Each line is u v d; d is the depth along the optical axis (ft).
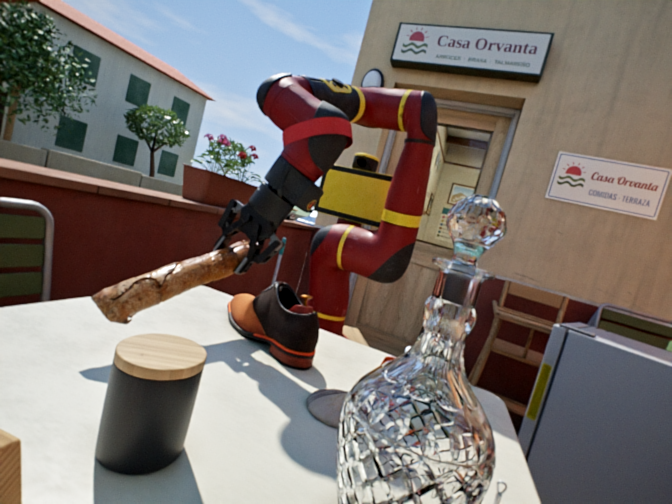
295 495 1.131
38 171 3.422
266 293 2.324
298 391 1.788
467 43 7.886
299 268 9.309
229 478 1.127
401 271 3.281
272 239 2.203
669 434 3.409
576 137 7.468
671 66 6.956
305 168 2.067
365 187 3.710
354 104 2.835
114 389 1.026
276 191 2.163
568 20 7.542
